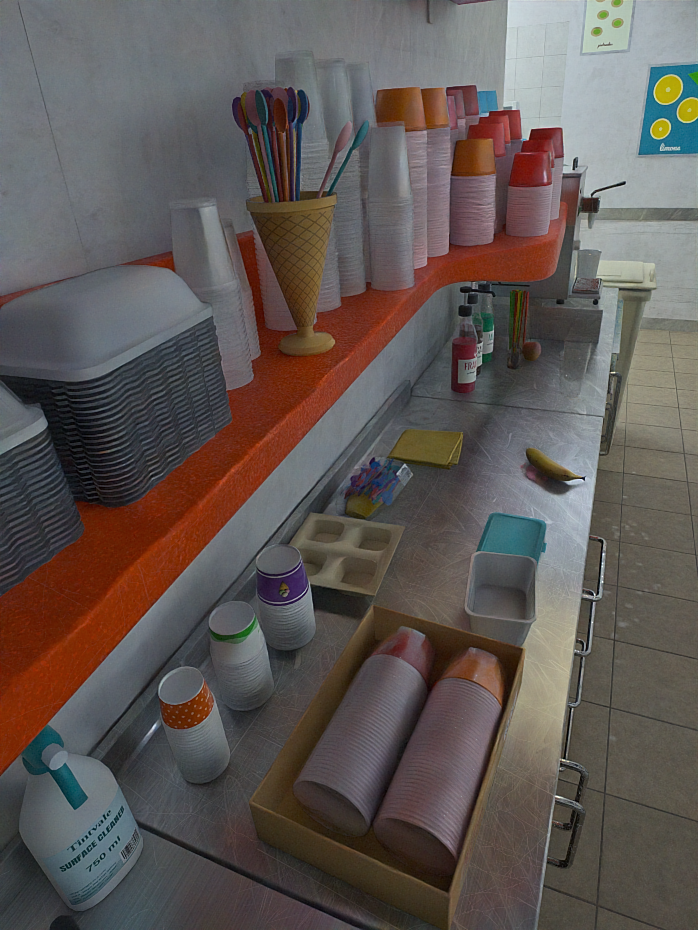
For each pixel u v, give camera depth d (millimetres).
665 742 1769
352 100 1176
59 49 571
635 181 4468
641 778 1679
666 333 4823
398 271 1133
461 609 998
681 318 4802
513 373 1859
